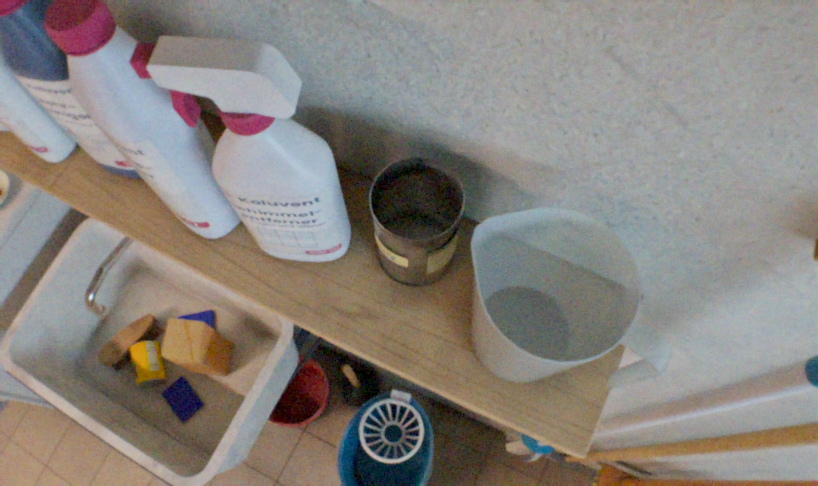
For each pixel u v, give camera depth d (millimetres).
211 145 440
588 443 455
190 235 543
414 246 427
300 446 1821
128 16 488
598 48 284
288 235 466
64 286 1214
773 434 553
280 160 368
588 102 325
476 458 1789
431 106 407
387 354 491
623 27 264
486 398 473
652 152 335
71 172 579
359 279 520
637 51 273
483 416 1690
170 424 1280
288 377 1302
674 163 333
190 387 1304
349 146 525
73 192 569
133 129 360
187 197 454
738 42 236
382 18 344
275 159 367
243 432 1115
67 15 304
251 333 1364
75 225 1323
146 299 1407
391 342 496
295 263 528
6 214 1123
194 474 1042
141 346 1281
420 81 386
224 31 440
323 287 518
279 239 477
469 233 534
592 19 269
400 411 1811
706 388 637
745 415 654
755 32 227
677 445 788
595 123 338
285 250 501
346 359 1933
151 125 365
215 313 1387
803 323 411
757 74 246
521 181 439
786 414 589
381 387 1892
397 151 491
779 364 492
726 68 253
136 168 431
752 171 303
